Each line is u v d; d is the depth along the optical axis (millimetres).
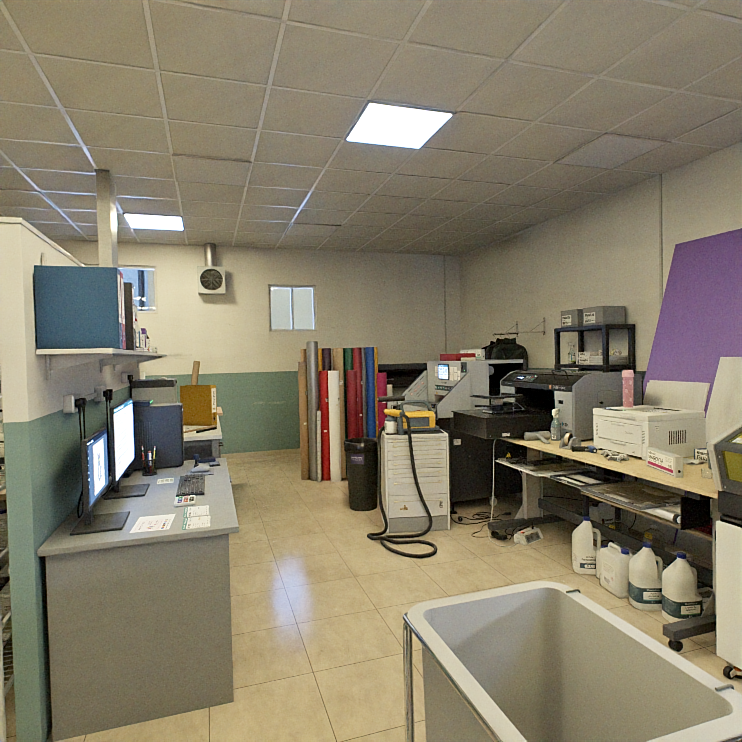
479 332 7803
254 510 4821
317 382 5917
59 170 4245
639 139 3823
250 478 6098
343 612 2871
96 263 6741
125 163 4106
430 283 8204
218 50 2626
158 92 3028
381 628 2694
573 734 1271
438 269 8242
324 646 2540
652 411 3278
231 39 2538
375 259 7914
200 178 4449
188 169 4231
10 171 4223
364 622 2759
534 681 1323
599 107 3338
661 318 4426
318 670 2347
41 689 1910
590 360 5059
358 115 3367
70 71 2787
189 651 2086
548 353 6242
